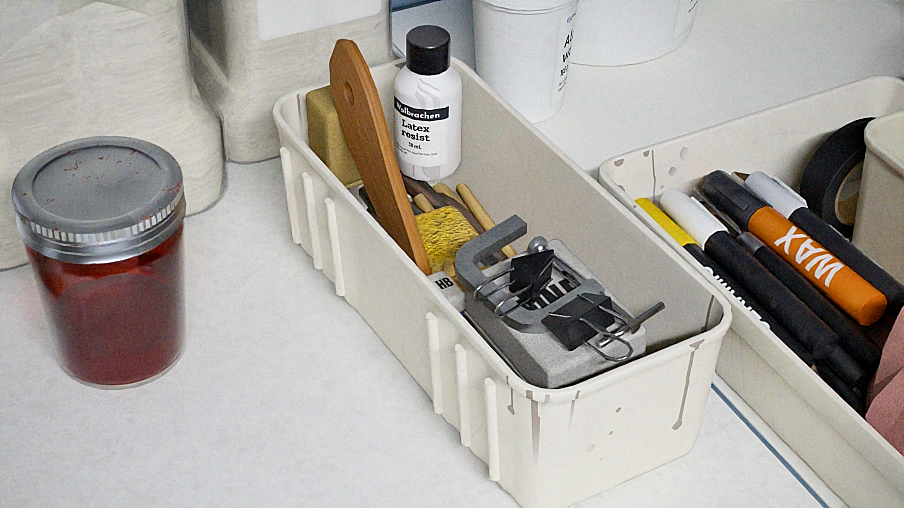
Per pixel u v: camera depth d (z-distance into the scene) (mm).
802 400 710
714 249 772
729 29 1027
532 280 690
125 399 757
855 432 672
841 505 710
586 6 963
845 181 823
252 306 811
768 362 716
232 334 794
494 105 818
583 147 923
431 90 796
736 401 761
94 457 728
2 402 755
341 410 753
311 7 857
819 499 715
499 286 701
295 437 739
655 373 674
